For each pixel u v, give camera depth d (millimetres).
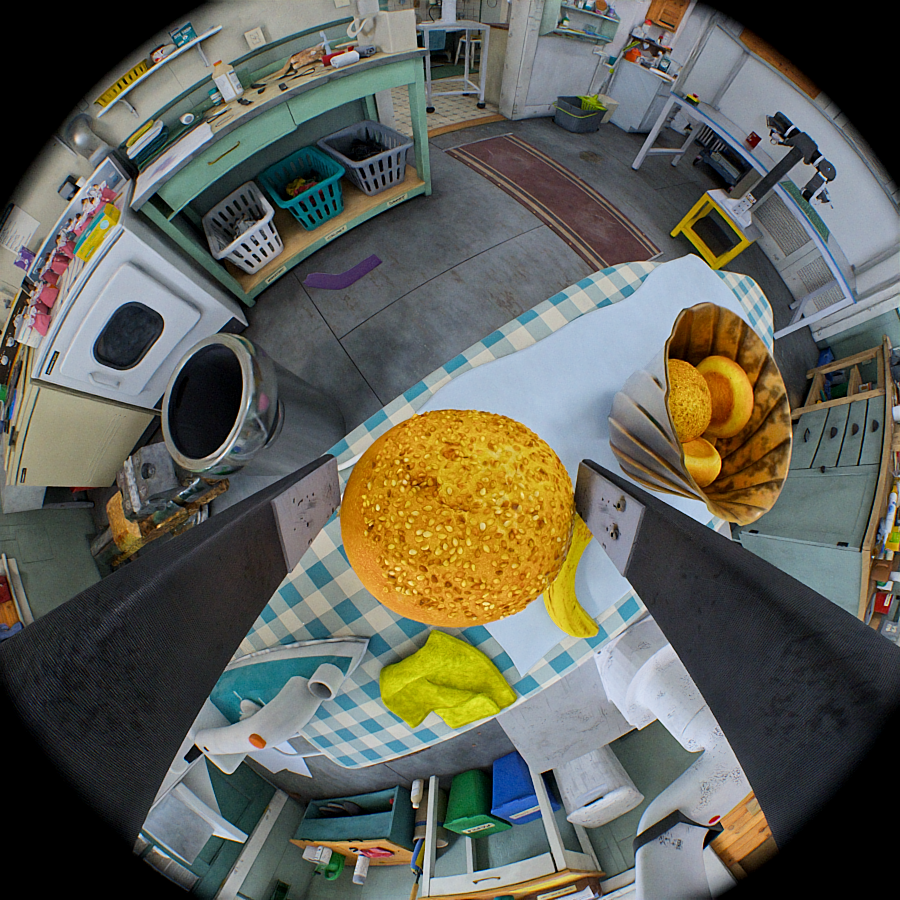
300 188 973
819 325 1174
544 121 1391
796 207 508
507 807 701
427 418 94
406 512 76
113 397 759
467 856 554
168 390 557
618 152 1376
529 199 1291
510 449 85
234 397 850
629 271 328
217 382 739
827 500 621
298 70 389
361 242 1260
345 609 293
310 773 1032
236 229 1014
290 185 1030
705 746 121
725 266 1305
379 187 1123
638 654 276
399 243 1260
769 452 172
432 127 1359
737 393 179
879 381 451
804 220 517
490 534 73
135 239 410
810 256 894
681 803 82
